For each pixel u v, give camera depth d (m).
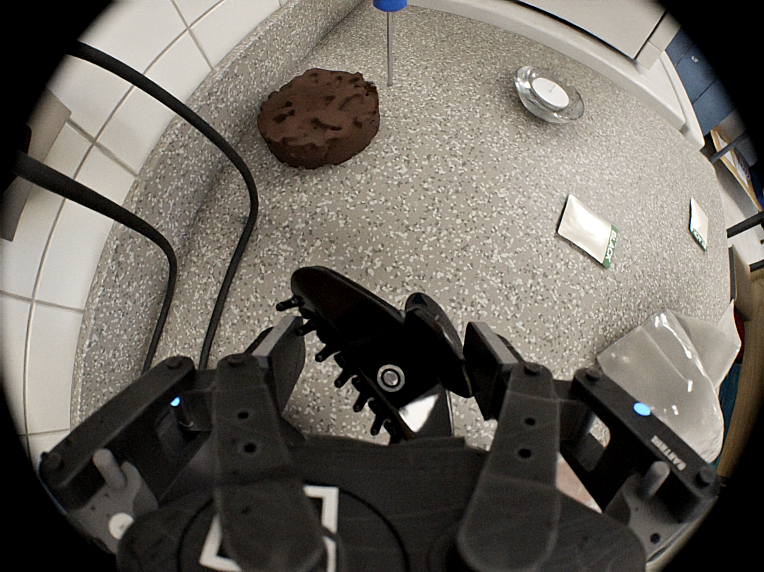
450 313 0.198
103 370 0.147
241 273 0.206
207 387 0.069
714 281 0.194
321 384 0.191
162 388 0.057
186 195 0.194
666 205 0.211
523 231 0.207
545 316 0.195
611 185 0.214
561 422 0.069
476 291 0.200
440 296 0.200
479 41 0.251
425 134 0.224
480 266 0.203
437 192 0.214
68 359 0.129
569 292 0.198
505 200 0.212
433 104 0.230
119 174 0.143
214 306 0.202
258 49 0.183
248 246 0.210
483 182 0.215
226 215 0.215
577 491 0.167
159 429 0.169
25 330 0.084
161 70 0.131
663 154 0.224
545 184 0.214
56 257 0.107
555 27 0.252
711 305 0.189
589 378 0.068
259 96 0.221
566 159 0.219
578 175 0.216
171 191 0.177
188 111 0.111
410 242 0.207
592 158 0.220
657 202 0.211
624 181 0.215
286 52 0.218
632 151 0.223
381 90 0.235
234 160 0.160
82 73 0.070
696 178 0.219
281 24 0.186
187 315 0.201
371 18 0.262
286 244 0.209
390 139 0.223
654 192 0.213
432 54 0.245
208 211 0.217
